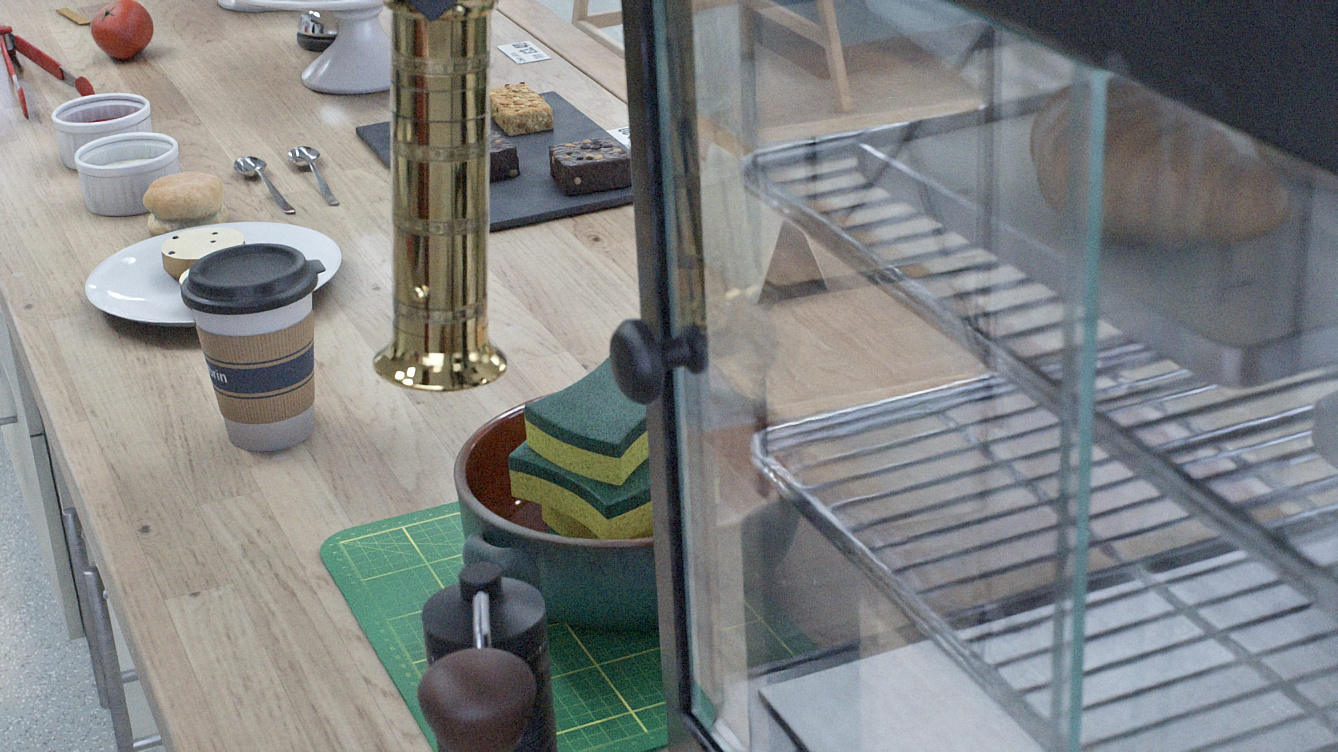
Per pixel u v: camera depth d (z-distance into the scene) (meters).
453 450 1.422
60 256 1.778
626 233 1.752
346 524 1.340
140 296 1.672
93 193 1.851
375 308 1.643
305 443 1.444
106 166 1.832
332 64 2.142
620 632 1.205
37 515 2.768
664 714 1.131
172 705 1.169
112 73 2.236
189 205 1.764
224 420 1.444
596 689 1.155
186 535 1.339
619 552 1.134
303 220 1.820
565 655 1.187
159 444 1.455
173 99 2.144
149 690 1.209
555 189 1.827
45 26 2.414
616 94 2.080
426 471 1.398
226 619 1.246
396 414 1.476
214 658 1.209
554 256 1.716
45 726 2.773
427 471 1.397
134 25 2.250
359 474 1.399
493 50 2.233
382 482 1.387
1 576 3.128
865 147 0.808
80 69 2.256
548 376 1.516
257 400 1.413
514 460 1.203
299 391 1.426
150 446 1.453
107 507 1.378
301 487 1.387
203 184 1.779
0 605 3.054
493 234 1.767
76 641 2.955
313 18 2.255
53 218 1.859
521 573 1.151
